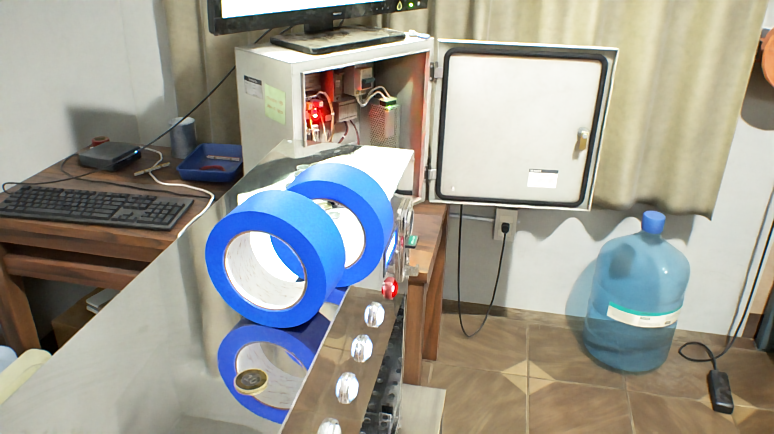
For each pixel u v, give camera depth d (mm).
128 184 1603
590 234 2036
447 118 1468
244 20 1136
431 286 1823
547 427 1699
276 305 570
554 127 1459
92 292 1862
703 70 1638
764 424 1726
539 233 2069
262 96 1224
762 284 1997
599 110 1426
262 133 1264
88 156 1672
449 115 1464
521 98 1435
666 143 1793
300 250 529
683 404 1792
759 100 1762
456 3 1718
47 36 1700
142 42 2044
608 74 1397
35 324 1779
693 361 1969
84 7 1835
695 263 2010
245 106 1278
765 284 1995
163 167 1712
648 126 1767
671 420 1733
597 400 1799
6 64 1569
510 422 1712
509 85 1423
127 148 1724
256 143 1291
